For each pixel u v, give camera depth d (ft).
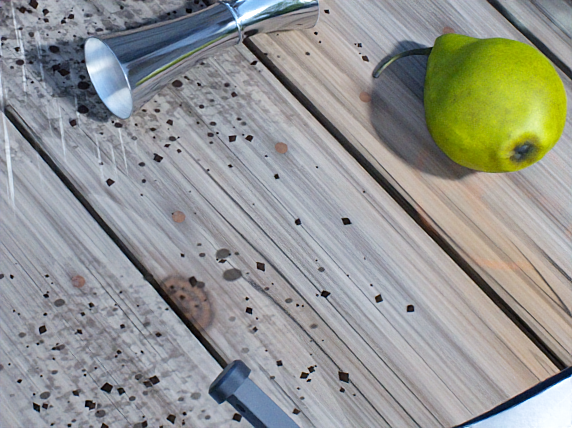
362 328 2.544
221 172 2.678
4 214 2.596
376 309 2.565
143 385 2.455
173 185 2.656
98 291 2.534
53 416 2.414
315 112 2.786
